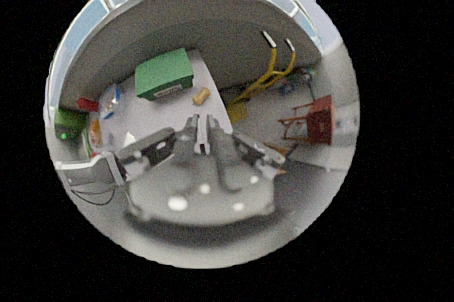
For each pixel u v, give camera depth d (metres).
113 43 0.128
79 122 0.178
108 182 0.084
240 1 0.115
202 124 0.301
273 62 0.269
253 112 1.192
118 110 0.293
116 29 0.093
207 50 0.388
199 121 0.287
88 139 0.234
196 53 0.340
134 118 0.292
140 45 0.212
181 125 0.297
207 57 0.447
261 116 1.189
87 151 0.204
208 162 0.053
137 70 0.226
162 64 0.230
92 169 0.058
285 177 0.658
